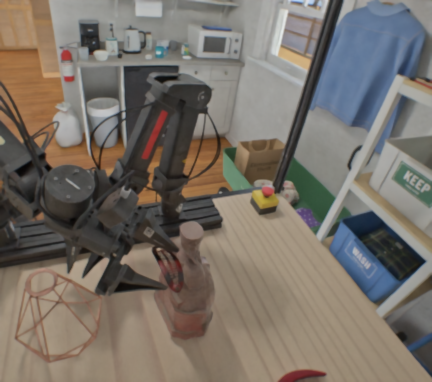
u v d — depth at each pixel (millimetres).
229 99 2835
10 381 458
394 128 1323
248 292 680
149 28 2529
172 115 577
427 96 744
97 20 2242
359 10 1292
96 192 567
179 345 557
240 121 2846
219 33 2394
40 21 3689
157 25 2537
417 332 1324
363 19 1270
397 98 848
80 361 503
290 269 750
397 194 925
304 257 789
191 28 2496
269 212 920
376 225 1399
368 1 1317
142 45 2597
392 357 571
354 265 1152
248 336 589
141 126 575
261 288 693
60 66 2443
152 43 2632
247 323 613
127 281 364
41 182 346
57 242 681
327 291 702
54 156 2533
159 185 710
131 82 2308
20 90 3749
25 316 555
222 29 2422
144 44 2386
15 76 4211
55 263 672
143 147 582
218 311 630
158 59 2316
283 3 2057
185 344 560
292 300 672
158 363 522
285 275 732
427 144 1084
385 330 623
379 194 1004
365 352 576
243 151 1906
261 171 2024
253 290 686
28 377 467
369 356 570
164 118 573
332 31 662
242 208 929
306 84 766
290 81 1954
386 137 1331
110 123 2584
